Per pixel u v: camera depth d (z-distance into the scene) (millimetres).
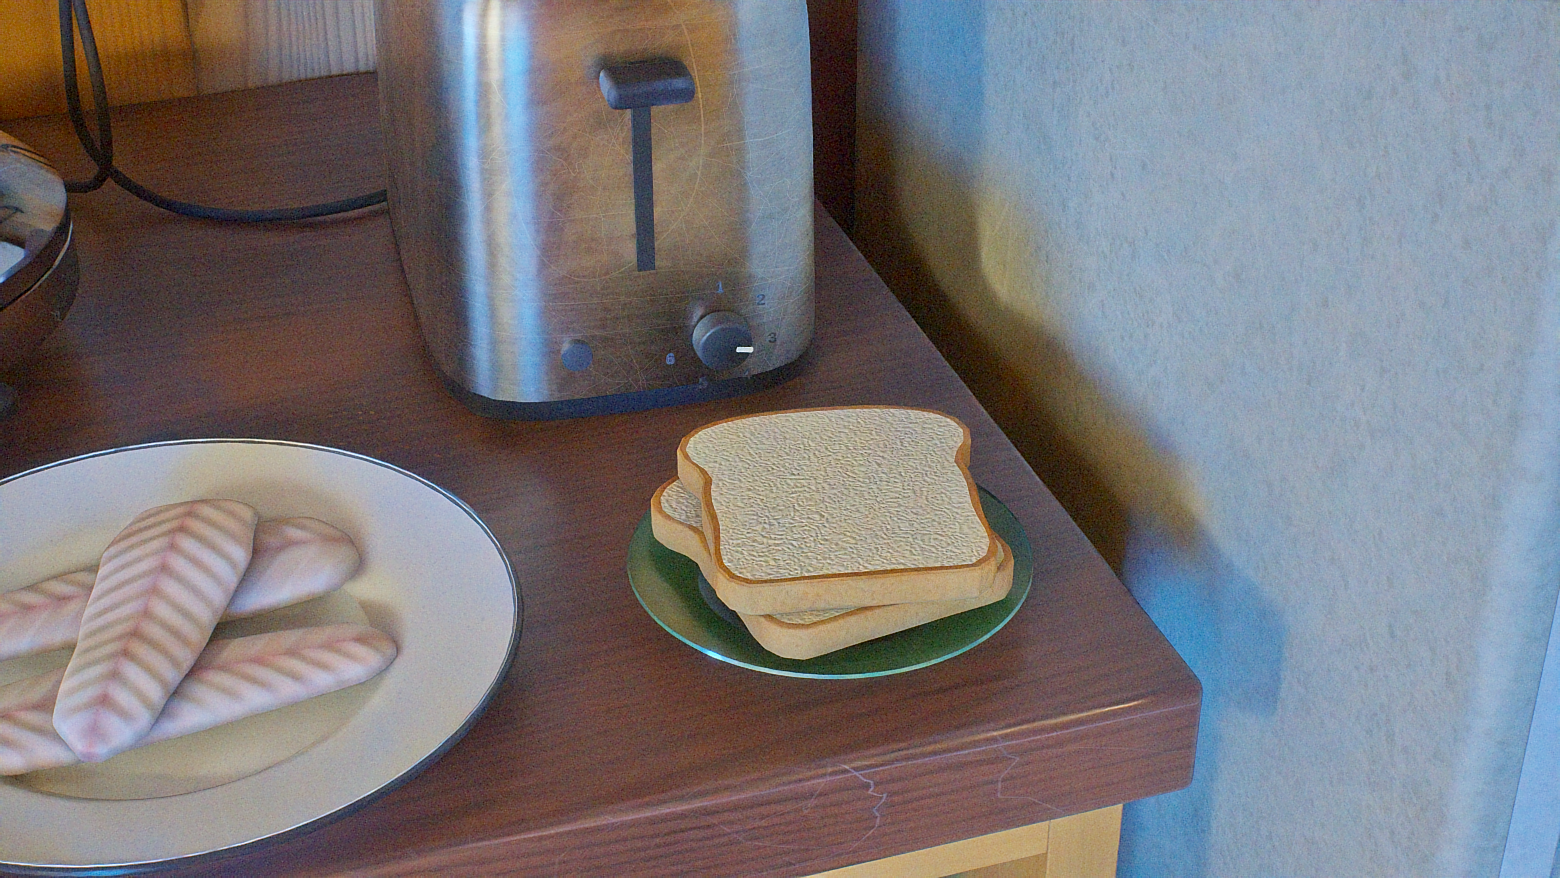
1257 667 959
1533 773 827
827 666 833
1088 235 1045
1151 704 847
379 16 1053
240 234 1149
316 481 928
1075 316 1073
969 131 1158
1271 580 934
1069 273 1072
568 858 795
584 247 952
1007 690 847
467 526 897
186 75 1291
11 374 1035
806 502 865
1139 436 1029
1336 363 858
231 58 1294
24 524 905
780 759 814
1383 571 851
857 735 825
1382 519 845
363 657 828
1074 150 1044
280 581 863
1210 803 1023
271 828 752
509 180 933
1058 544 925
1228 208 917
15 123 1258
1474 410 777
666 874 812
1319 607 900
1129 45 975
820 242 1142
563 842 790
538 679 852
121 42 1270
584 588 900
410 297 1069
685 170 947
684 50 924
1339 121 828
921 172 1231
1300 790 940
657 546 897
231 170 1209
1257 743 970
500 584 865
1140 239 996
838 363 1044
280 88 1297
